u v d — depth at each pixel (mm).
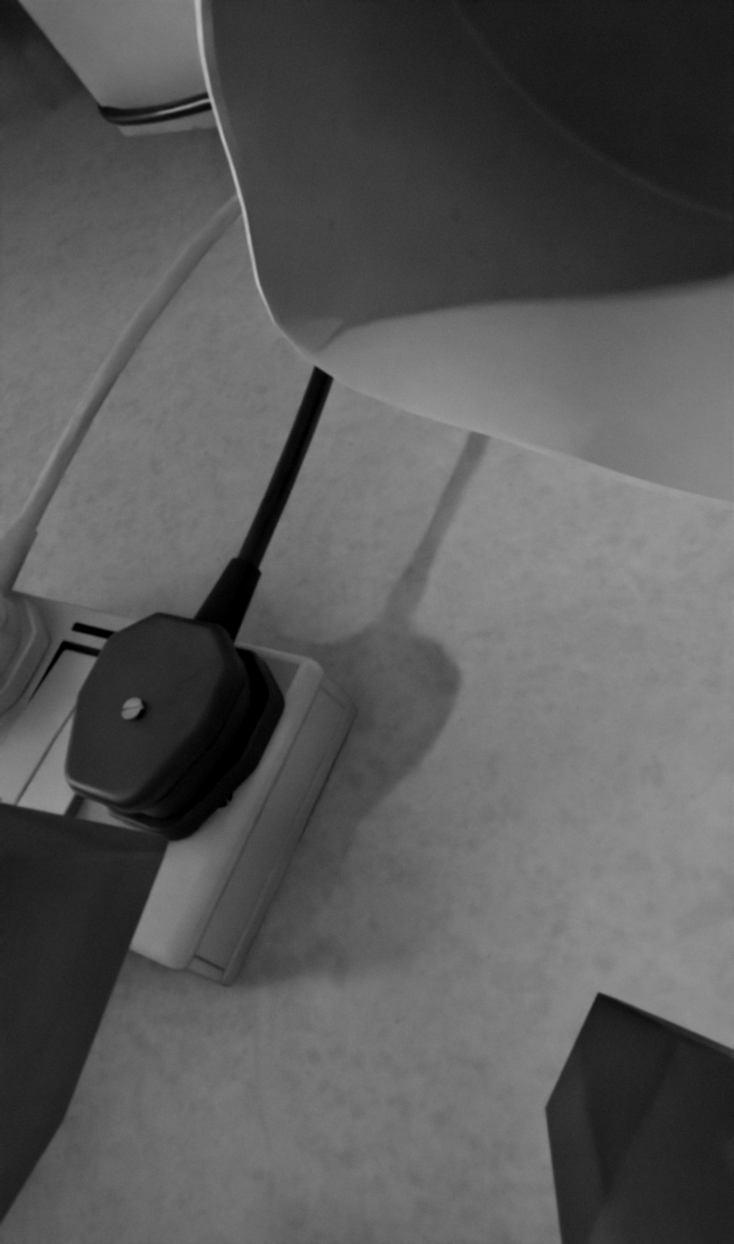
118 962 70
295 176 181
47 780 343
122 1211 303
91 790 303
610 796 298
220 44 151
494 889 300
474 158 204
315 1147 288
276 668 328
